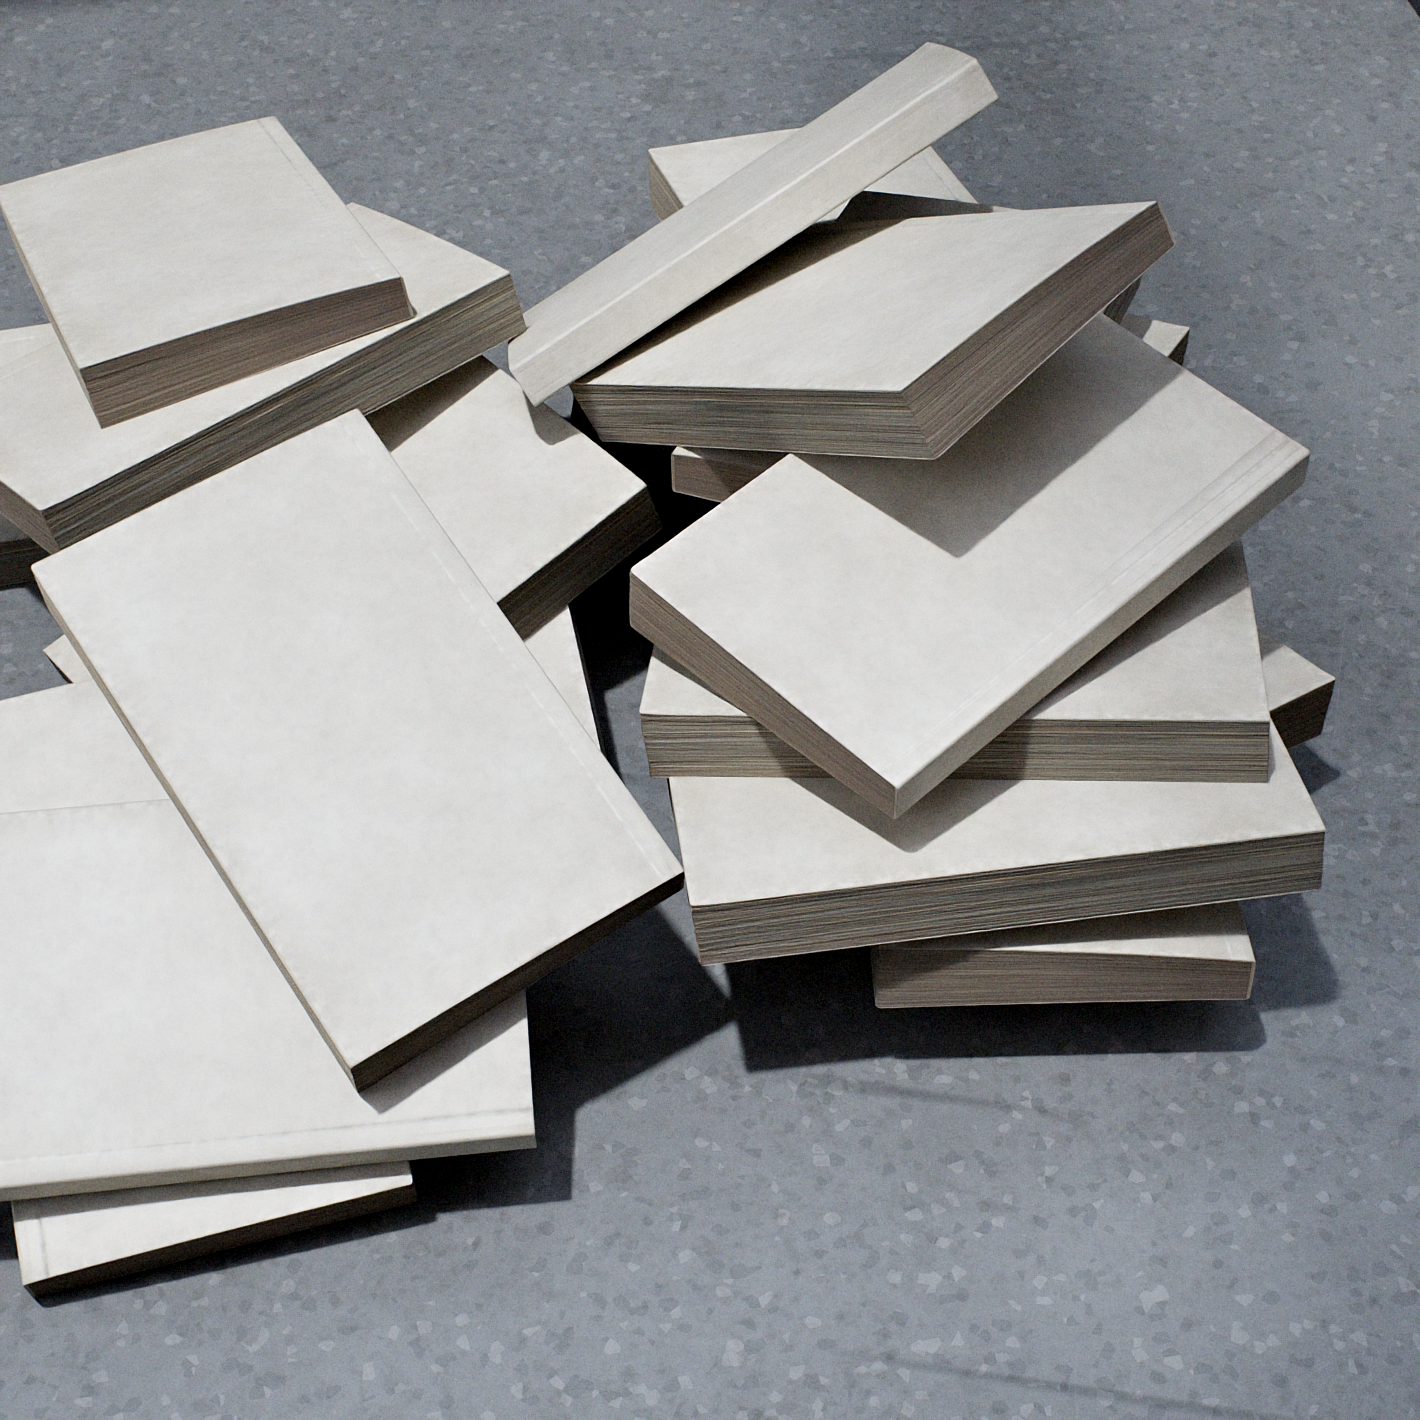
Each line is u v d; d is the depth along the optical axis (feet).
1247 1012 2.537
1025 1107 2.464
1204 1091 2.474
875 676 2.353
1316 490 3.062
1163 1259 2.348
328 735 2.378
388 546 2.470
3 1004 2.338
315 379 2.731
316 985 2.278
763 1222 2.383
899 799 2.293
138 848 2.399
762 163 2.928
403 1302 2.334
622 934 2.620
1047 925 2.424
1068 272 2.397
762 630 2.385
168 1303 2.339
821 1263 2.352
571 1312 2.323
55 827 2.406
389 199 3.508
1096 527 2.460
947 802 2.405
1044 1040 2.518
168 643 2.407
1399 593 2.938
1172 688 2.414
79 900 2.377
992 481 2.496
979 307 2.393
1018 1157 2.426
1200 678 2.426
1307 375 3.209
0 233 3.469
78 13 3.841
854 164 2.691
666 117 3.630
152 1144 2.297
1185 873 2.361
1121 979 2.418
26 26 3.818
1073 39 3.742
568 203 3.494
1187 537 2.452
